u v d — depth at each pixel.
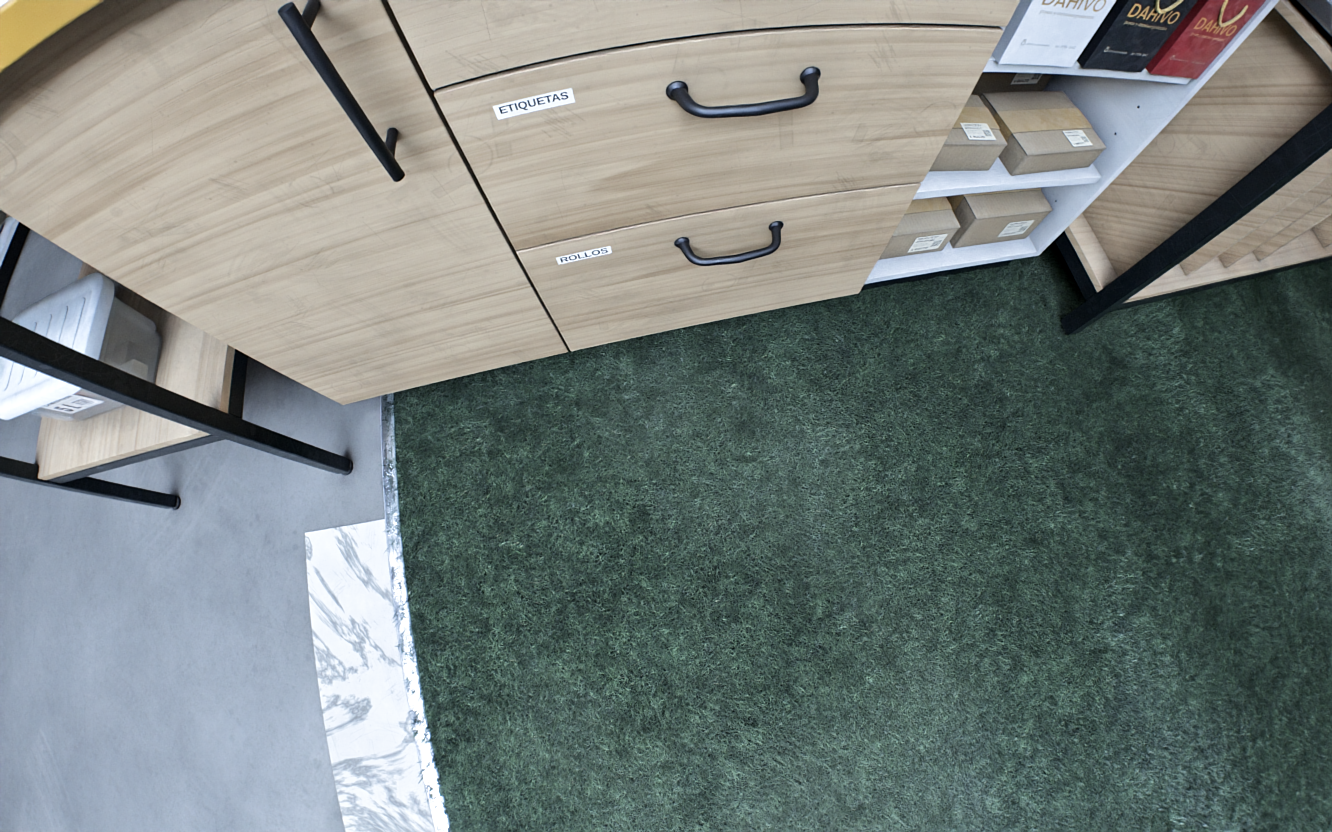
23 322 0.471
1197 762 0.662
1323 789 0.585
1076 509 0.849
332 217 0.435
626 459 0.892
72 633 0.733
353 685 0.751
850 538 0.850
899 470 0.888
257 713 0.721
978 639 0.783
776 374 0.944
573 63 0.362
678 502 0.873
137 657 0.734
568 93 0.388
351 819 0.665
